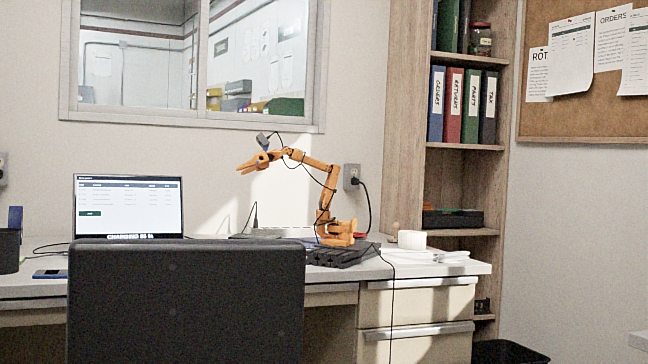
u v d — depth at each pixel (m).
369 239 2.462
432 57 2.512
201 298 1.103
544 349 2.430
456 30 2.545
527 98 2.518
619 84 2.121
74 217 1.907
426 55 2.439
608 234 2.170
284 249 1.139
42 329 2.165
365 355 1.904
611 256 2.157
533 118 2.486
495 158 2.677
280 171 2.549
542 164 2.460
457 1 2.538
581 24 2.264
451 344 2.029
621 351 2.112
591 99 2.227
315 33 2.635
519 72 2.553
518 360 2.431
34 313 1.529
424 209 2.582
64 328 2.194
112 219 1.948
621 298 2.117
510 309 2.608
